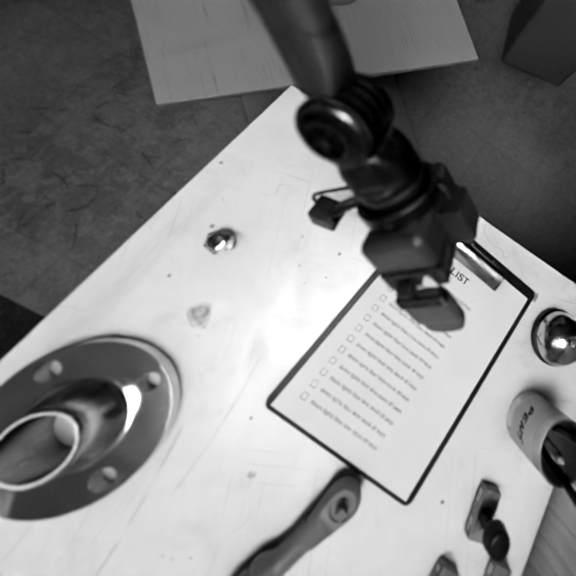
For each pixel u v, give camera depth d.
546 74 1.744
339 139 0.191
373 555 0.392
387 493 0.407
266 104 1.291
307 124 0.192
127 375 0.342
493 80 1.695
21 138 1.040
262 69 0.496
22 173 1.023
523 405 0.462
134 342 0.355
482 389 0.475
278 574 0.338
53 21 1.134
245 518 0.362
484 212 1.513
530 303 0.529
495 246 0.531
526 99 1.739
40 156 1.046
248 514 0.364
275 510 0.372
